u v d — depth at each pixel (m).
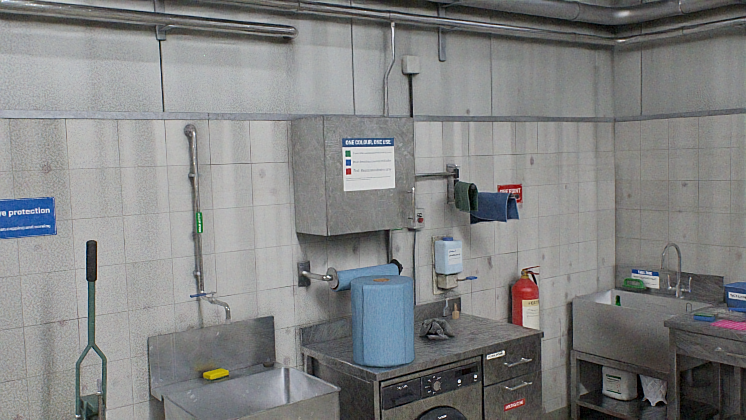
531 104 4.470
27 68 2.758
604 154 4.933
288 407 2.815
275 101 3.399
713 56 4.405
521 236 4.468
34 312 2.810
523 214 4.471
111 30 2.937
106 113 2.935
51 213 2.827
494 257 4.333
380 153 3.408
